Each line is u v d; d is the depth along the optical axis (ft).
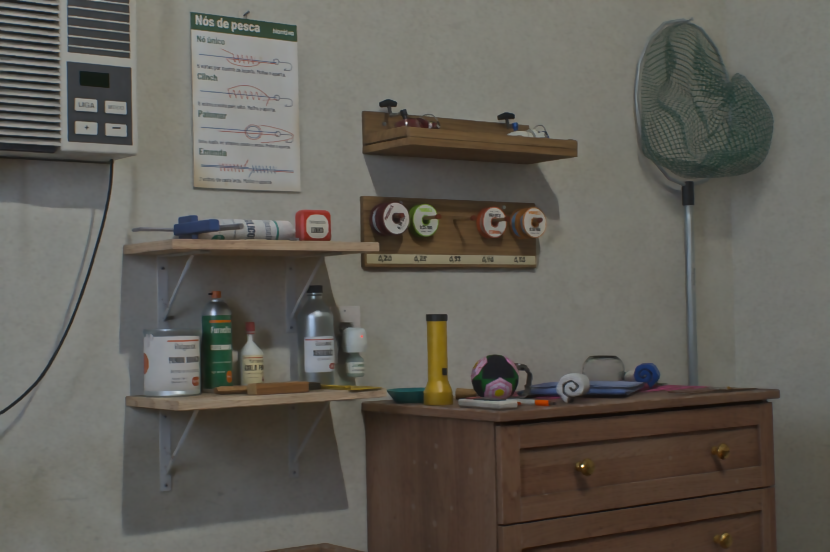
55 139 7.638
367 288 9.262
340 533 9.054
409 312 9.469
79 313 8.010
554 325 10.287
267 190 8.791
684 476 9.005
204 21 8.564
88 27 7.696
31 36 7.534
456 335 9.713
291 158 8.906
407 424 8.802
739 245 11.493
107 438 8.086
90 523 8.001
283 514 8.795
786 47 11.102
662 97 10.890
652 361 10.913
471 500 8.267
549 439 8.294
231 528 8.563
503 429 8.075
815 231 10.869
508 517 8.072
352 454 9.136
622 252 10.755
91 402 8.034
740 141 11.486
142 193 8.283
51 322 7.905
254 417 8.693
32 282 7.845
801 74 10.982
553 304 10.289
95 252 7.836
